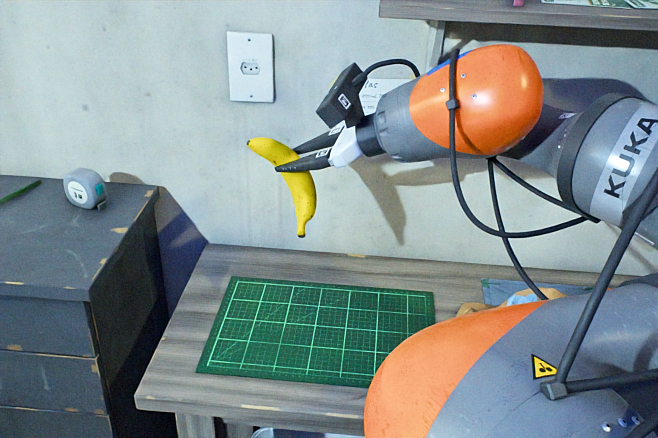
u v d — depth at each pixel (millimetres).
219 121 1147
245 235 1267
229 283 1151
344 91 834
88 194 1105
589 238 1195
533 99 733
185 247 1297
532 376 421
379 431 460
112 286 1064
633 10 862
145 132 1173
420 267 1210
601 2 885
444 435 414
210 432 1010
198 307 1096
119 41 1089
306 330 1050
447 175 1157
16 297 972
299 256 1232
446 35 1031
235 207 1236
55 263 990
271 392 937
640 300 495
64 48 1105
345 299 1120
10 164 1236
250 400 923
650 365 477
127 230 1075
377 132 841
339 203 1209
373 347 1019
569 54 1027
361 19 1031
